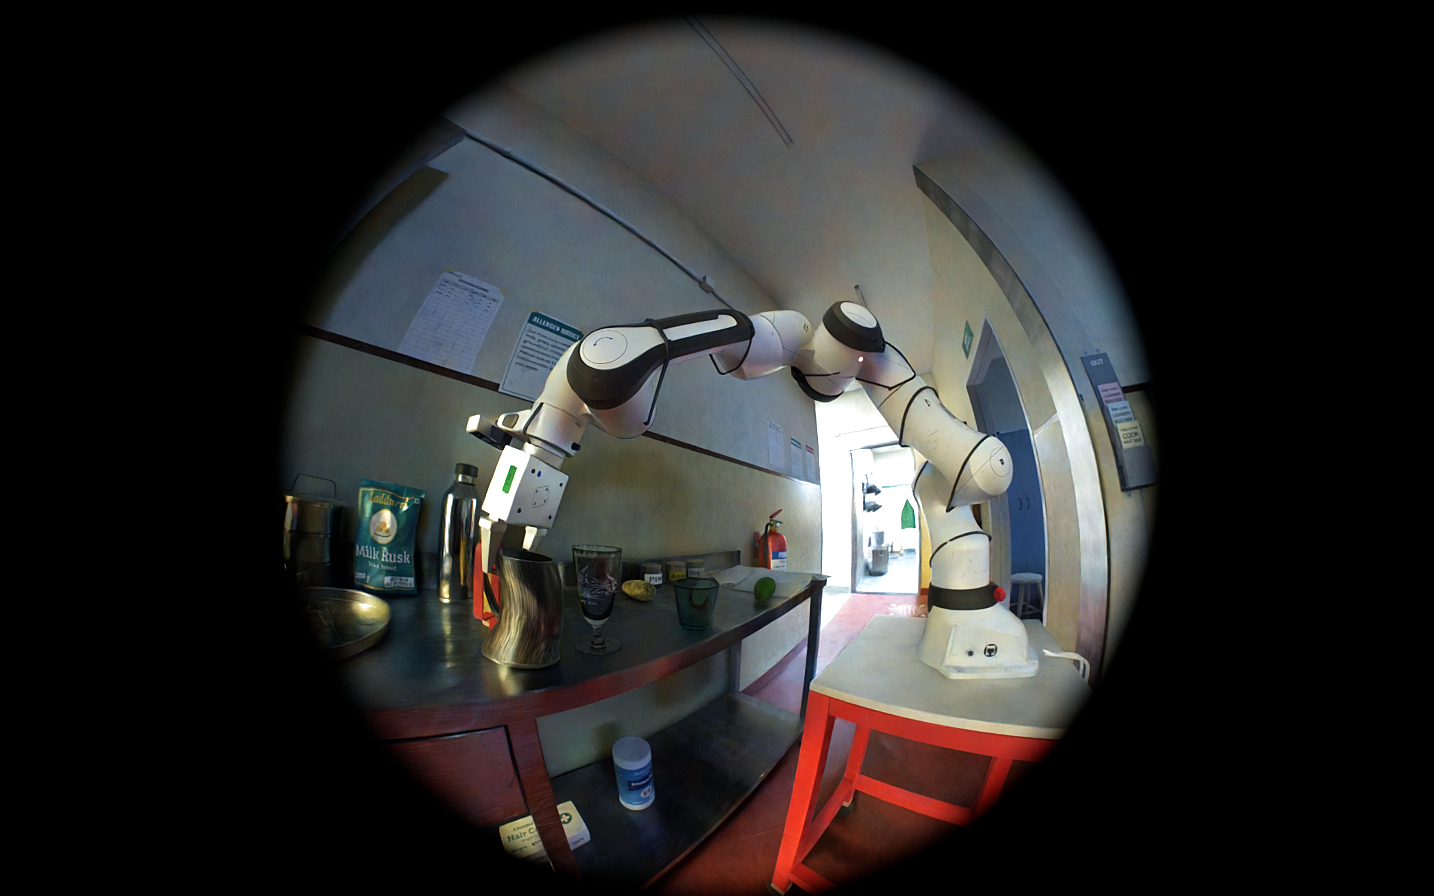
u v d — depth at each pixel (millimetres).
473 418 282
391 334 302
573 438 326
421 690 105
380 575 220
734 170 1008
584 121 626
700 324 300
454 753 90
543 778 147
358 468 250
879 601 2555
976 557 278
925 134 536
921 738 166
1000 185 435
